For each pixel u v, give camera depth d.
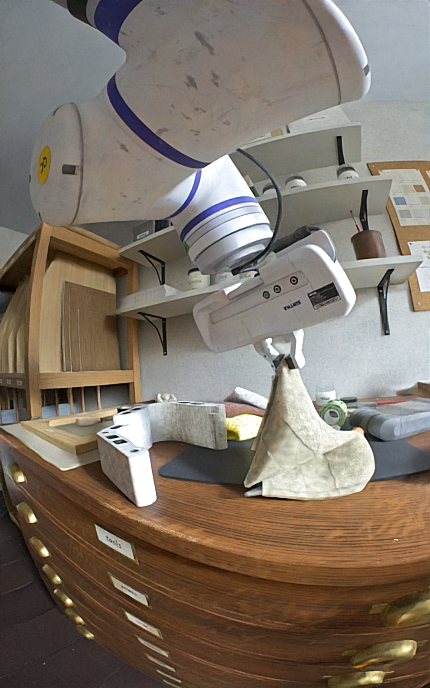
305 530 0.157
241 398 0.535
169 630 0.187
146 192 0.148
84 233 0.934
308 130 0.624
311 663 0.092
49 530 0.332
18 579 0.549
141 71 0.064
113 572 0.235
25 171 1.055
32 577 0.602
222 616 0.155
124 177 0.127
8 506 1.011
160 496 0.241
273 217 0.816
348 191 0.612
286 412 0.241
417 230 0.624
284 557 0.129
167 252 1.082
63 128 0.090
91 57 0.446
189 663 0.167
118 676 0.214
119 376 1.072
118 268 1.263
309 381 0.839
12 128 0.680
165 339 1.153
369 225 0.733
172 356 1.134
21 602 0.419
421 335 0.641
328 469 0.230
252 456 0.345
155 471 0.313
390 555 0.095
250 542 0.154
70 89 0.595
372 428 0.327
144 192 0.147
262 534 0.163
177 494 0.246
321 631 0.104
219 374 1.015
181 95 0.074
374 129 0.665
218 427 0.390
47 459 0.320
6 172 0.988
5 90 0.416
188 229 0.228
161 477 0.293
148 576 0.203
